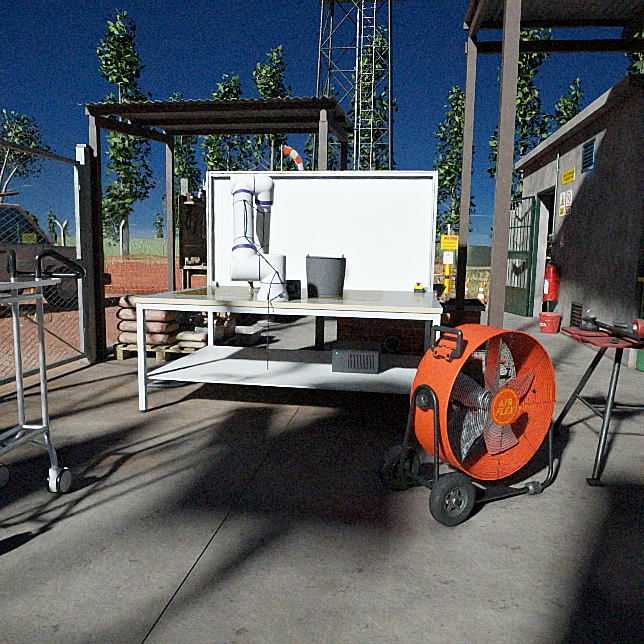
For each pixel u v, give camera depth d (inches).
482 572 70.82
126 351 203.73
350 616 61.76
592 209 251.42
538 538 79.59
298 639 57.85
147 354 212.64
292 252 177.25
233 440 118.78
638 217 201.22
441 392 84.78
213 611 62.10
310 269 143.79
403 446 91.17
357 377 141.33
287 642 57.36
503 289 125.51
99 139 190.45
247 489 94.53
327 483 97.68
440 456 90.64
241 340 236.39
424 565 72.29
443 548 76.59
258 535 79.23
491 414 87.87
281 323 310.80
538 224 358.68
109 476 98.45
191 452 111.19
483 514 86.88
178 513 85.29
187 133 248.55
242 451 112.40
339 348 146.23
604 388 171.63
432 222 167.51
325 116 175.98
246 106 180.05
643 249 199.67
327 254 175.52
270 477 99.77
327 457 110.08
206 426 127.77
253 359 161.88
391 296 150.96
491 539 79.19
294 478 99.55
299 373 144.64
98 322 197.26
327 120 179.01
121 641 56.79
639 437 125.09
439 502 80.38
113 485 94.75
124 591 65.29
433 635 58.80
